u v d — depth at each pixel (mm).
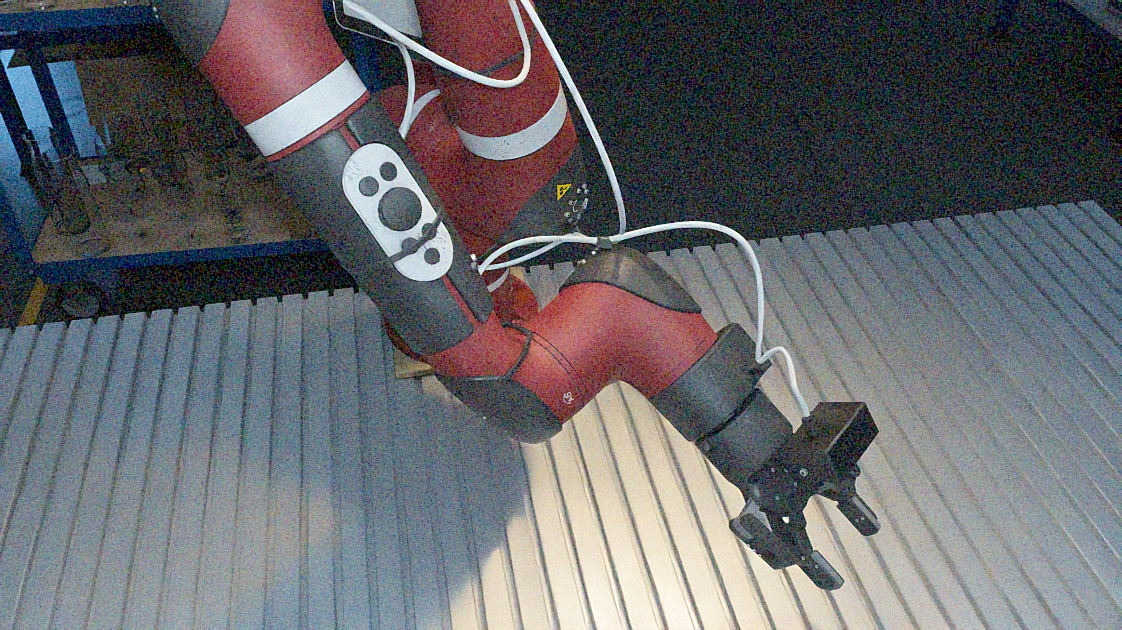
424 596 1039
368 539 1109
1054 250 1512
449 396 1283
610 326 817
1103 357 1327
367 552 1089
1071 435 1214
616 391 1290
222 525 1109
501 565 1068
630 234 842
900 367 1307
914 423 1229
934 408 1249
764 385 1281
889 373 1316
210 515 1121
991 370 1302
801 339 1350
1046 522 1112
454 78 838
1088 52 3827
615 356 822
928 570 1063
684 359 830
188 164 2781
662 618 1026
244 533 1101
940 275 1458
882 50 3840
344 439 1209
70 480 1159
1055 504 1132
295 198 711
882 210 2997
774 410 853
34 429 1227
